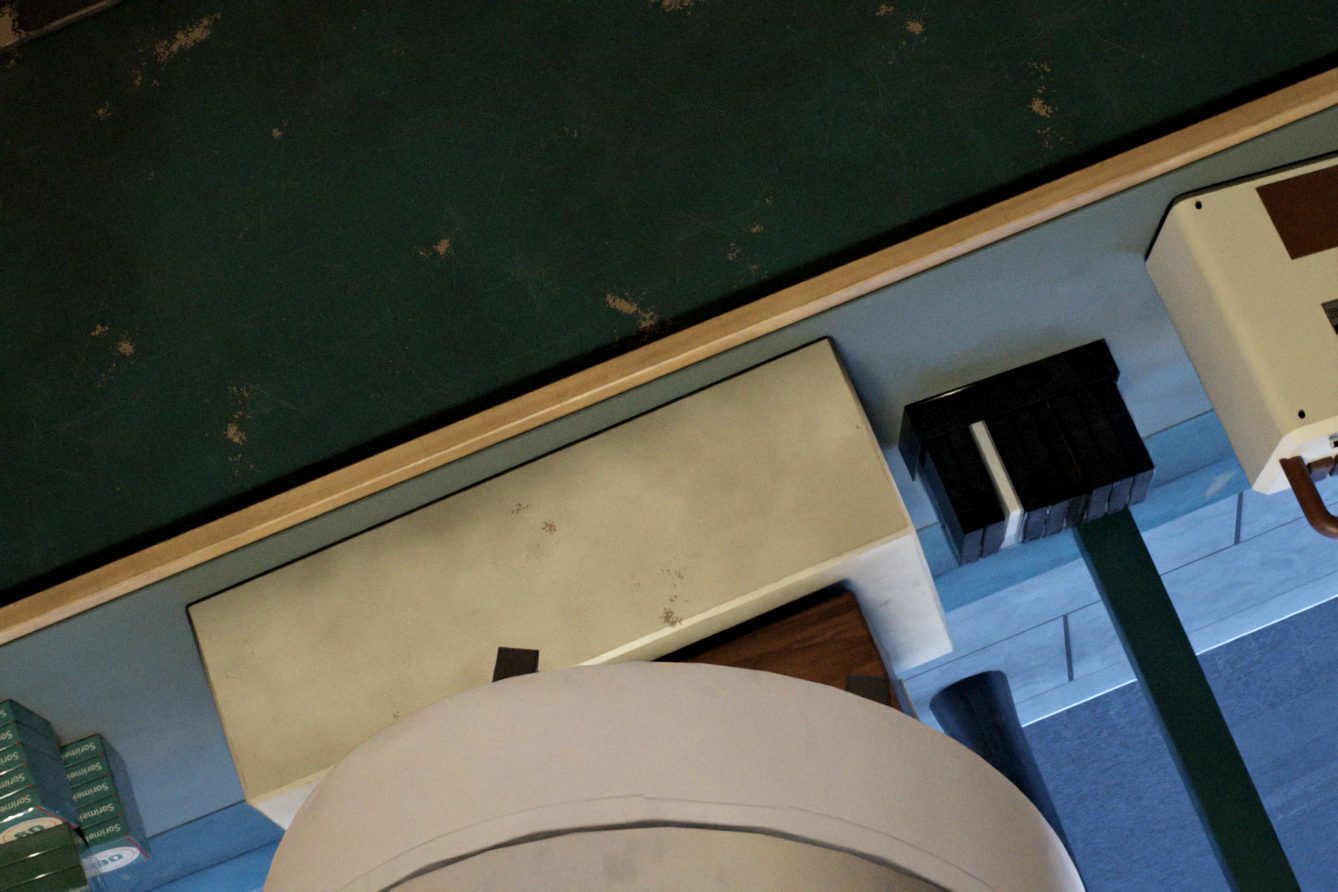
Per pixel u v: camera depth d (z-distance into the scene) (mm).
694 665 259
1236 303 2034
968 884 210
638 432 2076
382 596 2071
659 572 2037
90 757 2251
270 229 2133
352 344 2089
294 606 2081
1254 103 2031
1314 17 2060
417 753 249
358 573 2081
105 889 2231
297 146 2155
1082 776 5720
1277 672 5556
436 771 245
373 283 2104
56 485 2088
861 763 245
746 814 208
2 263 2160
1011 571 2681
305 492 2041
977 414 2238
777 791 237
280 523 2043
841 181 2073
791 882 200
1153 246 2123
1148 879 6807
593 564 2049
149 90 2193
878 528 2017
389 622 2063
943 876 209
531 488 2077
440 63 2160
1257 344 2020
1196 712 2506
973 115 2075
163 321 2121
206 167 2161
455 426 2040
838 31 2116
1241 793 2475
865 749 247
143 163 2171
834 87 2101
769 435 2056
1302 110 2031
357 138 2149
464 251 2101
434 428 2056
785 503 2037
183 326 2117
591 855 202
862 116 2089
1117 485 2225
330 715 2048
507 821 209
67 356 2123
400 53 2169
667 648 2049
